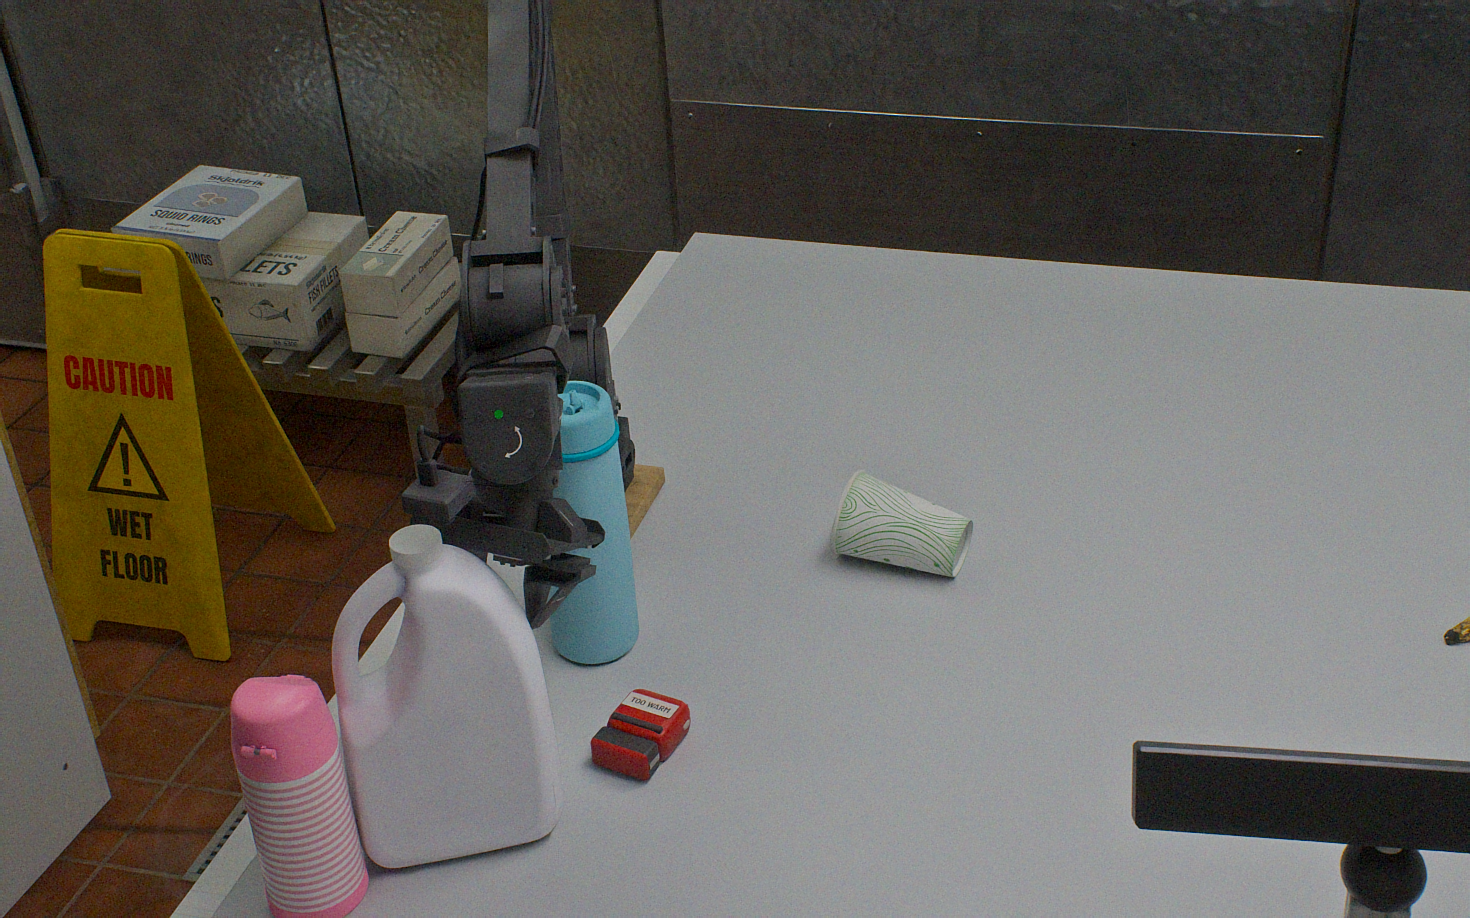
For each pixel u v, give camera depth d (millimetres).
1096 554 1729
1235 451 1855
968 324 2092
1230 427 1891
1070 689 1576
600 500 1548
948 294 2152
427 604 1322
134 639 3041
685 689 1602
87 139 3625
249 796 1348
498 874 1438
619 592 1603
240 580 3156
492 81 1463
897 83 2999
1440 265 3000
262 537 3255
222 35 3417
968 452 1880
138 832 2677
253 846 1484
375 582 1334
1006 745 1524
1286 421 1894
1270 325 2051
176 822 2688
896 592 1698
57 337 2885
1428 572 1682
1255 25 2798
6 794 2529
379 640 1688
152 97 3531
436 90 3348
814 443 1909
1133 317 2084
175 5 3412
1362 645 1605
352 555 3196
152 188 3643
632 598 1624
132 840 2664
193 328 2932
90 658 3007
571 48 3228
